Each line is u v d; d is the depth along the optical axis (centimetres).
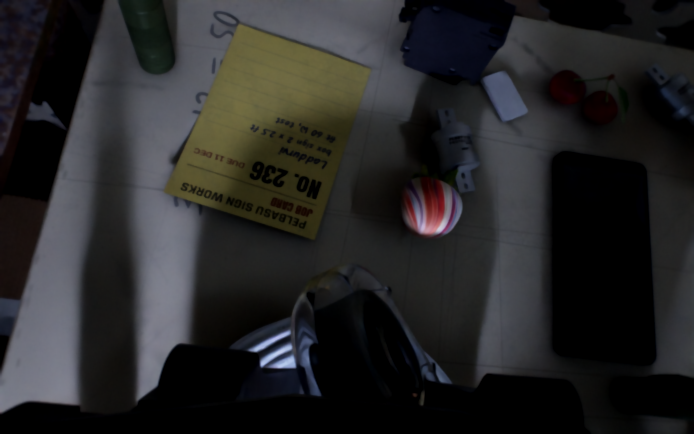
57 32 51.5
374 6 46.5
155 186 39.8
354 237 41.1
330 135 42.8
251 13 44.6
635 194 44.7
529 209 43.8
